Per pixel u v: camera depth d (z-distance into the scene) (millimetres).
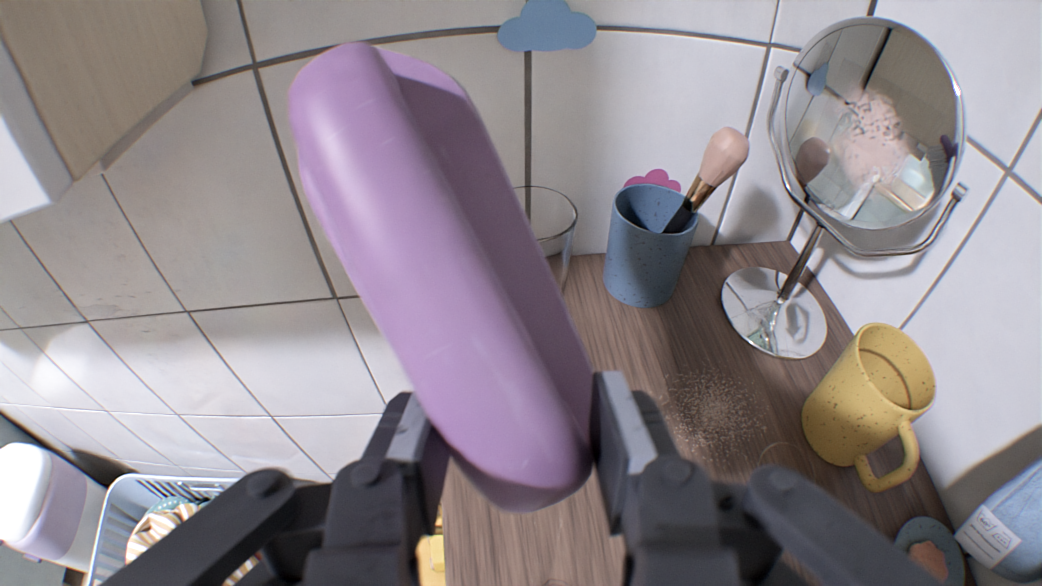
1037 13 111
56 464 587
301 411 605
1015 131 151
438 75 129
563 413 86
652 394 314
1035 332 151
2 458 521
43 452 574
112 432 654
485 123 323
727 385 315
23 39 86
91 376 509
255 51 253
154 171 301
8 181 103
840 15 256
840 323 351
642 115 328
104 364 489
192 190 324
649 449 76
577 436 88
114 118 150
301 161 130
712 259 417
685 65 297
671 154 357
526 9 260
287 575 62
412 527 71
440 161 129
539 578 226
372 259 82
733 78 305
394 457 75
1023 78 135
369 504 62
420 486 77
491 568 231
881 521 217
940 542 186
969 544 146
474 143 129
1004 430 170
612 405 91
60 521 541
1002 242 175
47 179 112
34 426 647
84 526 605
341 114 81
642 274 344
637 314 370
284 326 465
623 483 76
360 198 82
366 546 53
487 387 81
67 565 555
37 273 348
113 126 150
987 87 164
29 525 466
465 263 83
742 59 292
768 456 269
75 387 530
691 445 283
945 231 227
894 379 244
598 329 360
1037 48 119
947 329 230
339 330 479
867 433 218
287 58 263
